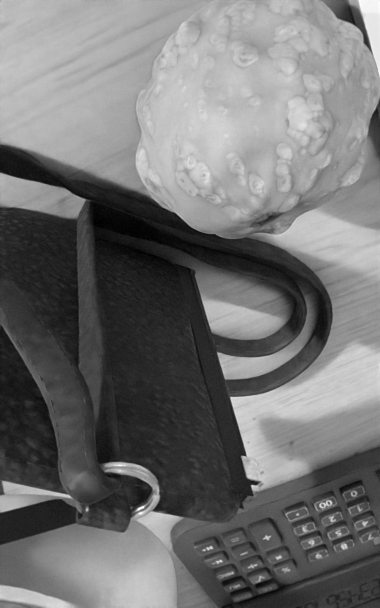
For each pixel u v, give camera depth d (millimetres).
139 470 149
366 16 214
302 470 344
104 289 223
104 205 240
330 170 182
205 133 172
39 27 212
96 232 256
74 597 150
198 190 176
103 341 184
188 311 239
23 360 178
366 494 347
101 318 192
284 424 324
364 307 293
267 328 291
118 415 178
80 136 235
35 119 229
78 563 161
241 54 169
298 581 382
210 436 188
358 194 263
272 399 314
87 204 242
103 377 174
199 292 254
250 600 382
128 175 245
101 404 167
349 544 365
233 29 176
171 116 179
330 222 268
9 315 169
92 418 153
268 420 321
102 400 168
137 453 170
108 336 203
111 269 234
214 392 208
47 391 159
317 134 169
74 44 217
